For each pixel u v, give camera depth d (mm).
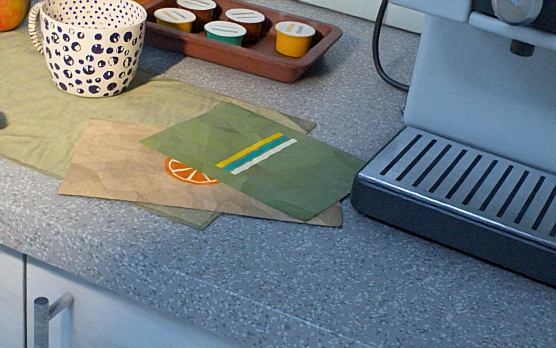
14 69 911
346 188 786
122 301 747
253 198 753
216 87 940
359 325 628
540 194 744
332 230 730
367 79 1012
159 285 667
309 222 733
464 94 796
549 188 755
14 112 831
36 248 706
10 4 963
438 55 793
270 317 635
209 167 785
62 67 852
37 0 1091
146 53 993
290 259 687
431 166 761
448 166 766
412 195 719
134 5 901
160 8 1059
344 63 1044
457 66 789
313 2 1203
